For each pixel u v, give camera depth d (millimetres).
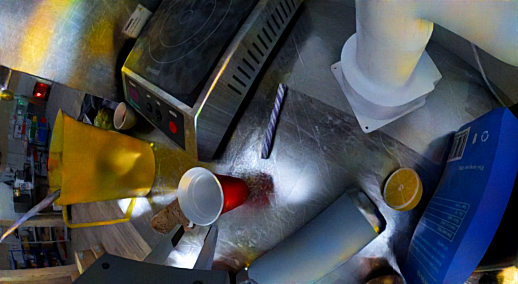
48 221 1972
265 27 319
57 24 234
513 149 95
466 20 61
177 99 319
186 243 407
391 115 266
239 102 373
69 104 3031
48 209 2149
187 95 310
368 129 299
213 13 320
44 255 2595
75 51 314
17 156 4354
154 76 354
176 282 94
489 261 90
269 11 303
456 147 207
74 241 2406
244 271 284
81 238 2232
